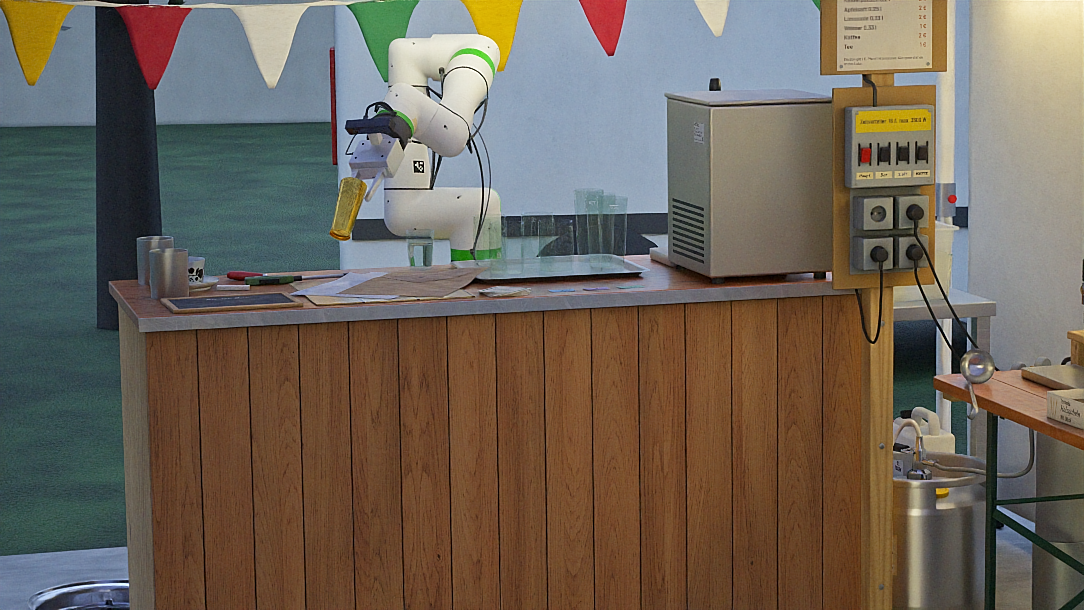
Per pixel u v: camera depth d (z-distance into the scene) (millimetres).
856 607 6589
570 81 10111
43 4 7206
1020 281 7555
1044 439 6635
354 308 6104
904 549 6767
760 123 6338
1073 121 7182
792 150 6368
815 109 6369
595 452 6358
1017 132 7524
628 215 10183
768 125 6344
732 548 6487
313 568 6215
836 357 6486
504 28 7547
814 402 6486
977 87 7768
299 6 7387
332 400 6173
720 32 7715
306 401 6157
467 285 6420
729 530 6474
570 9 10072
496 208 6967
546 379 6301
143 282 6516
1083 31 7098
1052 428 5507
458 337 6231
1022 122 7489
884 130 6245
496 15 7535
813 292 6391
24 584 7439
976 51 7762
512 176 10150
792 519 6513
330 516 6209
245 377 6113
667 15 10094
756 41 10126
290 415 6152
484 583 6329
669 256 6663
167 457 6091
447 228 6964
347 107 10087
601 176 10168
